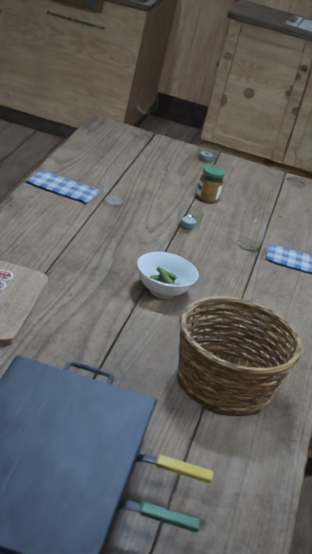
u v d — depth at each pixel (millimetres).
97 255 2078
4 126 4437
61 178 2363
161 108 4970
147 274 2009
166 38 4689
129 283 2004
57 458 1326
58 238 2106
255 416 1695
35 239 2079
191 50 4770
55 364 1699
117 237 2171
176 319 1920
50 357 1714
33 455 1320
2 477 1268
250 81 4425
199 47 4751
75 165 2466
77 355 1738
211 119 4564
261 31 4286
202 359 1625
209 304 1774
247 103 4483
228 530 1427
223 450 1592
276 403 1744
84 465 1326
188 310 1717
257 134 4547
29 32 4228
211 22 4671
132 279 2021
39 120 4457
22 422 1376
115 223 2230
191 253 2182
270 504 1499
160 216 2315
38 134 4439
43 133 4462
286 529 1456
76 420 1408
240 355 1832
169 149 2705
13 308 1793
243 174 2663
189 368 1672
